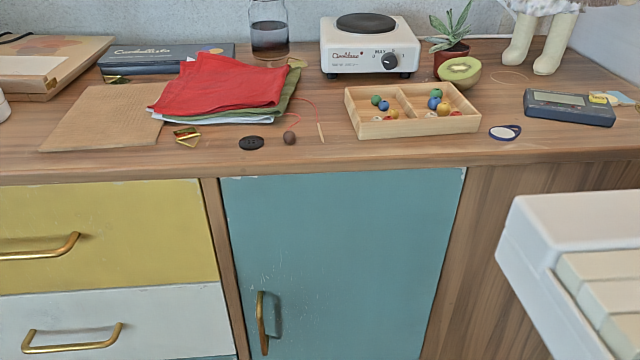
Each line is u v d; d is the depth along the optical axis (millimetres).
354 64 616
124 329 618
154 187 469
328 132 504
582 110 513
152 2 752
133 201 479
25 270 531
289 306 625
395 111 514
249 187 487
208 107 526
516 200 315
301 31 801
